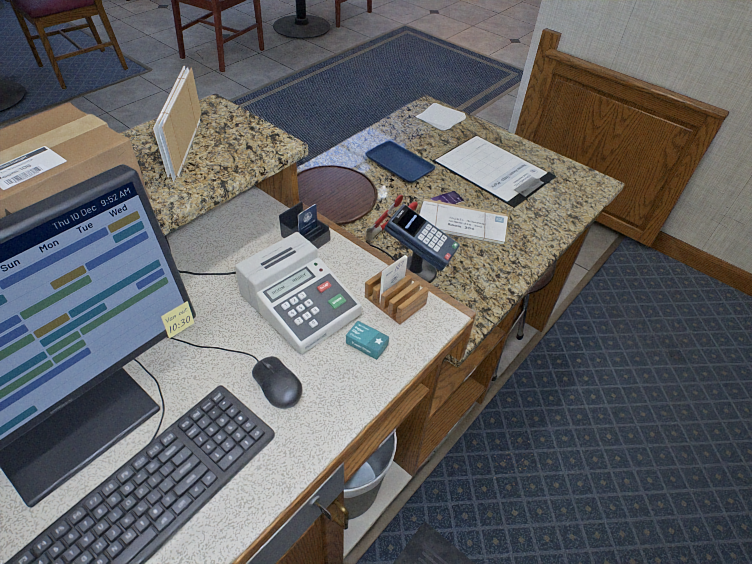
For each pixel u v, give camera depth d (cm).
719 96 207.8
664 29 207.9
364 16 442.0
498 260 139.3
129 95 337.5
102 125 91.6
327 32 416.8
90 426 84.8
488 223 147.2
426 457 168.9
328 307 100.2
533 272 136.8
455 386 149.9
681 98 209.8
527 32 434.1
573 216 153.2
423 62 388.0
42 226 67.4
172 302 87.5
